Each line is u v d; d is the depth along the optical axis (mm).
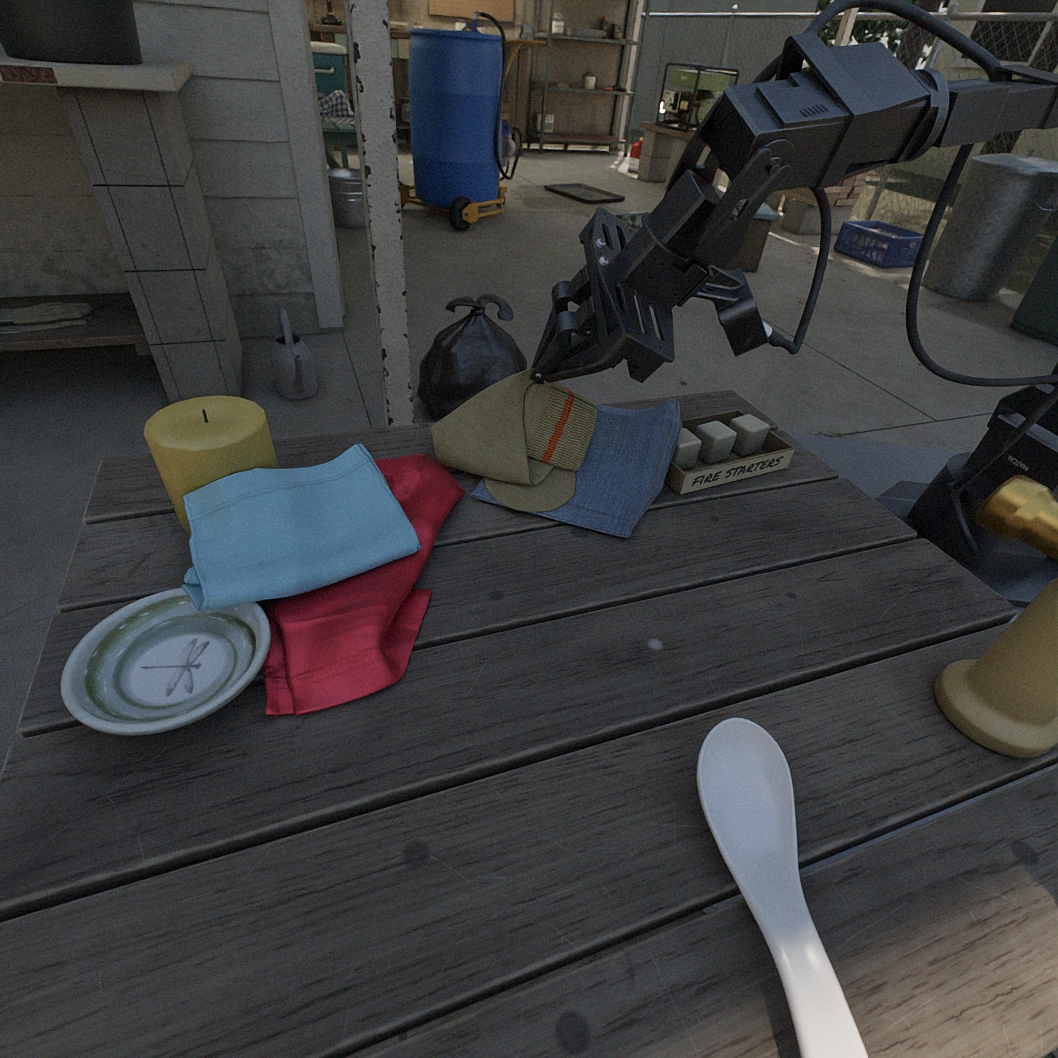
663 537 446
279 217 1933
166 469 371
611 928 246
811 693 346
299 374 1645
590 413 489
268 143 1803
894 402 2089
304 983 225
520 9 5594
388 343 1232
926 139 339
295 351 1737
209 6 1572
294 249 2008
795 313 2758
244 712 309
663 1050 217
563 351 427
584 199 4323
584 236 442
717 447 511
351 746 299
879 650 375
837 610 399
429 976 229
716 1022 224
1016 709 311
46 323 1591
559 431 481
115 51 1246
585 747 321
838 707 339
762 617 389
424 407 1824
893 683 356
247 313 2084
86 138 1297
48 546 1250
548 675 341
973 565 616
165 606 339
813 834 282
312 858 259
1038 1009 235
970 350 2544
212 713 308
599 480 485
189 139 1736
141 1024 213
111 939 231
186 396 1716
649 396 1991
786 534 460
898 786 305
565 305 432
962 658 375
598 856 268
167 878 249
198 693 307
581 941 242
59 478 1429
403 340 1239
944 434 1929
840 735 325
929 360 475
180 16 1571
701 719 327
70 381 1795
